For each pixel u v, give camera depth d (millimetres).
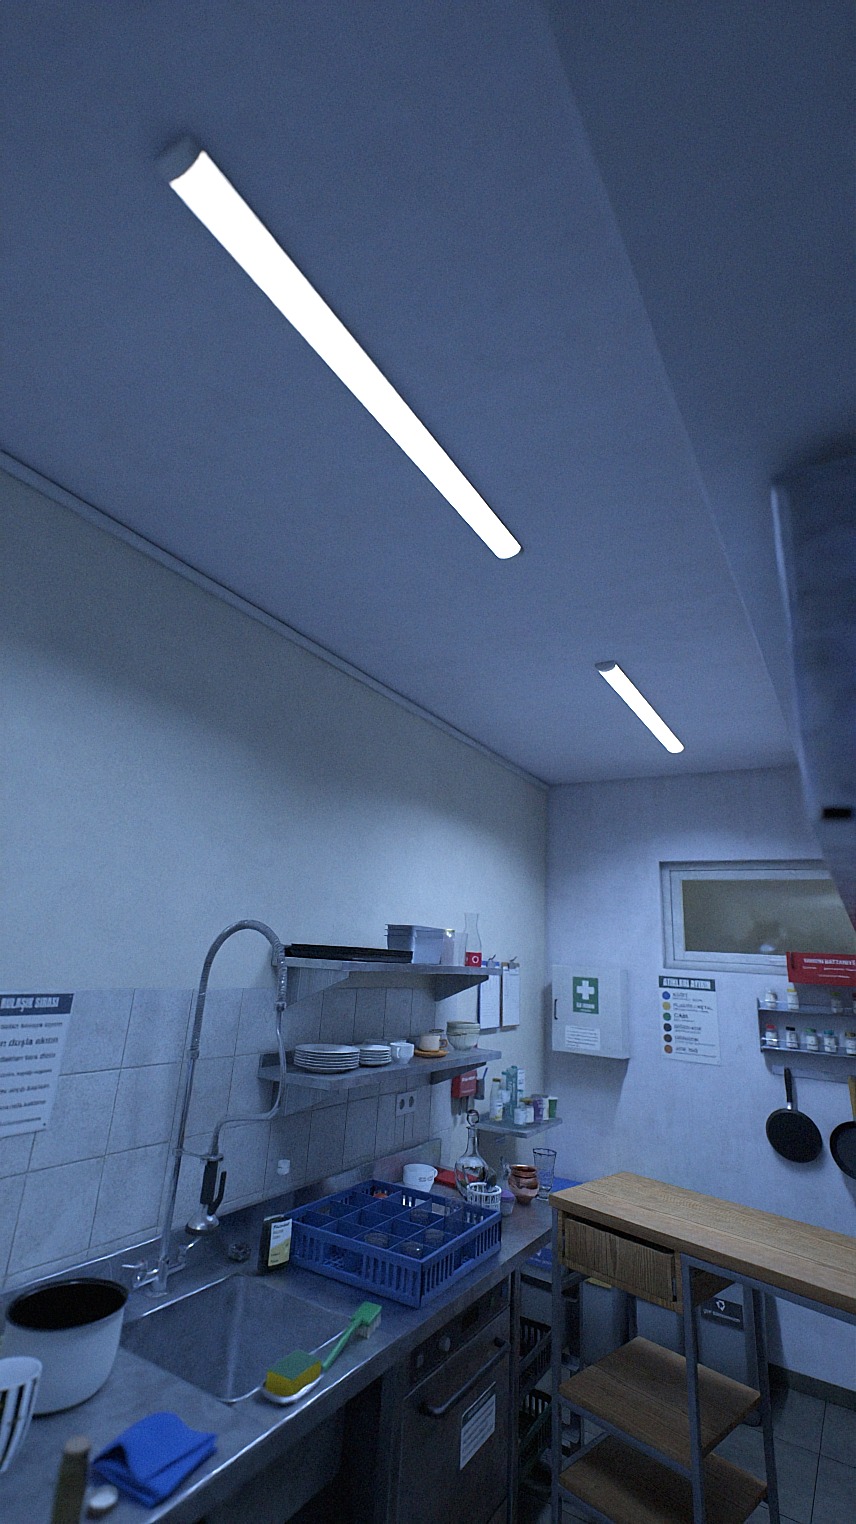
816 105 585
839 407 885
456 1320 1887
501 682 2953
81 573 1885
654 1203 2351
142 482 1812
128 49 940
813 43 548
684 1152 3601
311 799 2583
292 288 1226
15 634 1716
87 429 1637
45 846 1723
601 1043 3818
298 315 1273
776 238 690
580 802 4436
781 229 681
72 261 1235
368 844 2853
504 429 1555
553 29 548
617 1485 2113
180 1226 1929
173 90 981
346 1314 1719
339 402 1508
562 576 2123
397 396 1469
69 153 1067
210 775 2188
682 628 2397
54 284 1280
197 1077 2026
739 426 924
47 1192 1641
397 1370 1641
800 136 607
